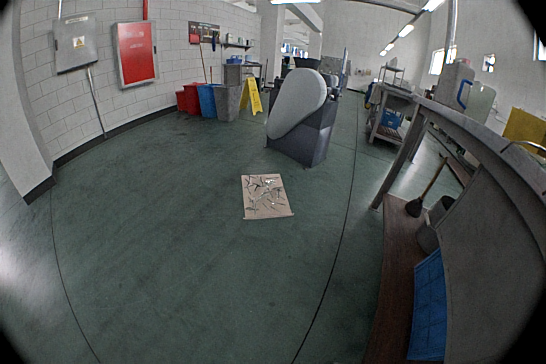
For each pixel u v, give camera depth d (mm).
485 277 99
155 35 1712
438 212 526
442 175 1543
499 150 119
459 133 297
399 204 878
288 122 1349
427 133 3305
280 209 1064
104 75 1483
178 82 2693
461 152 2270
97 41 1139
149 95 2294
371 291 611
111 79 1606
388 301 429
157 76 2100
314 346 435
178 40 2252
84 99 1358
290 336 480
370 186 1306
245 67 3429
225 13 2741
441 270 341
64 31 607
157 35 1879
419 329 267
